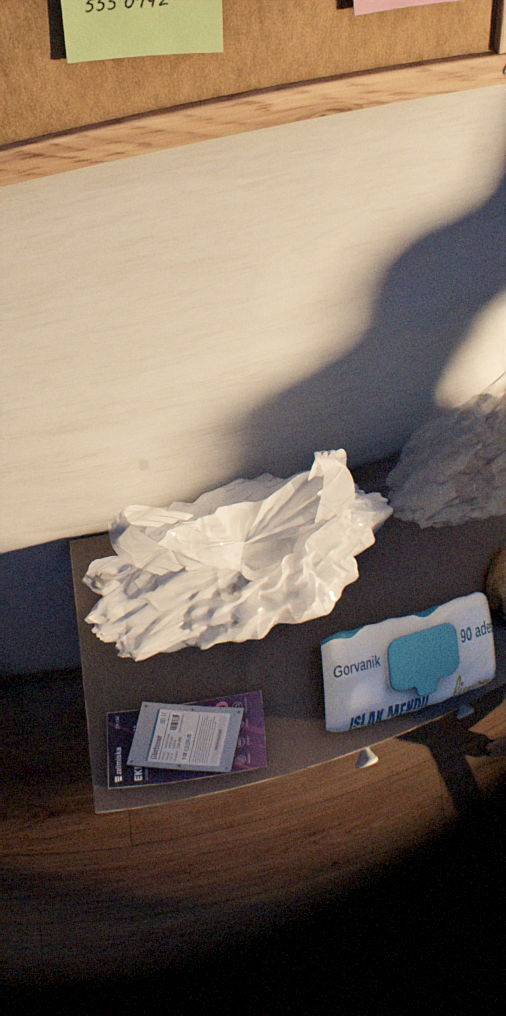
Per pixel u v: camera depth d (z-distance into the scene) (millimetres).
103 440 562
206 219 401
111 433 555
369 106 329
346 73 321
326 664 480
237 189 386
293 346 493
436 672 409
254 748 457
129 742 499
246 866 794
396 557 558
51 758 1104
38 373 493
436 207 402
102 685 564
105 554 671
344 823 791
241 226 406
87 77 323
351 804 819
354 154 370
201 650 563
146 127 337
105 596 516
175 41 303
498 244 431
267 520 526
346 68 319
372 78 316
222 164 374
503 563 465
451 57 310
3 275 424
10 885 883
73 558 677
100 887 843
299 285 446
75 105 334
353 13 297
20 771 1094
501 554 477
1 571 763
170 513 488
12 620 914
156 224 402
